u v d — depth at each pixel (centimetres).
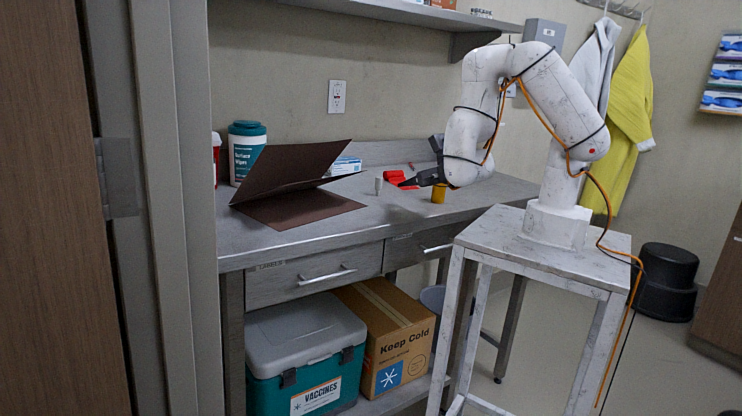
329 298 140.4
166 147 57.0
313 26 132.3
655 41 253.6
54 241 49.9
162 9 51.7
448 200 126.2
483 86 86.6
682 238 255.3
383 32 148.0
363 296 152.2
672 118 251.5
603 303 109.5
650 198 267.1
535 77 76.3
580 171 90.3
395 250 112.6
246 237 89.0
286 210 106.7
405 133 169.0
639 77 236.9
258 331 120.6
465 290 139.6
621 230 284.4
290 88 134.4
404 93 162.2
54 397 55.5
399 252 113.8
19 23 42.0
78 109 47.2
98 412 59.7
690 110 243.6
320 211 107.9
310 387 119.6
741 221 185.2
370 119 156.7
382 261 111.5
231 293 87.3
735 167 229.9
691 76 241.0
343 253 102.1
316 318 128.7
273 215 102.2
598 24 214.2
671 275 231.2
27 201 47.1
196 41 56.4
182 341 67.7
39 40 43.3
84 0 48.3
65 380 55.7
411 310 145.9
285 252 87.7
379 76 152.9
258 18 121.9
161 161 57.2
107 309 55.9
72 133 47.5
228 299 87.3
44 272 50.3
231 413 97.4
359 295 152.7
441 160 102.0
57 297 52.0
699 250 248.8
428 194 130.7
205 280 68.3
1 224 46.4
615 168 254.0
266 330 121.1
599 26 214.0
